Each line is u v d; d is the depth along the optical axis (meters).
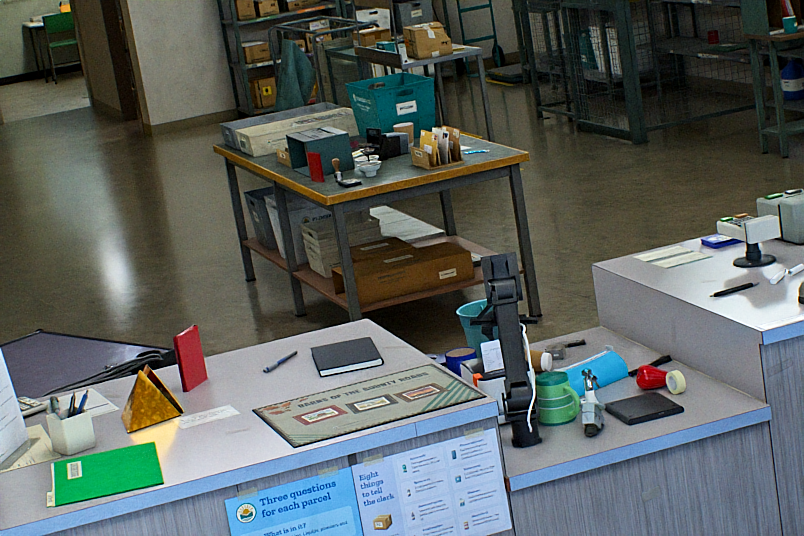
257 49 16.433
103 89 18.817
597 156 12.341
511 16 17.633
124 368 4.870
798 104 12.353
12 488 3.900
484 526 4.014
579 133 13.314
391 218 10.145
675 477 4.160
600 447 4.096
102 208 13.412
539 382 4.283
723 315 4.321
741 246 4.931
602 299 4.985
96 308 10.290
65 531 3.718
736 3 12.623
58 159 16.199
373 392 4.152
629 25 12.366
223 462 3.847
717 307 4.395
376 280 8.436
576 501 4.087
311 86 14.967
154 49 16.567
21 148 17.287
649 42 14.399
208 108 16.816
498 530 4.026
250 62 16.428
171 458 3.928
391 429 3.894
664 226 10.049
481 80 12.159
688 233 9.804
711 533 4.215
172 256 11.348
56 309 10.425
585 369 4.504
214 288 10.311
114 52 17.825
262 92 16.507
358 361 4.361
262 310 9.634
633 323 4.822
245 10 16.325
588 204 10.909
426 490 3.959
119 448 4.042
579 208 10.841
